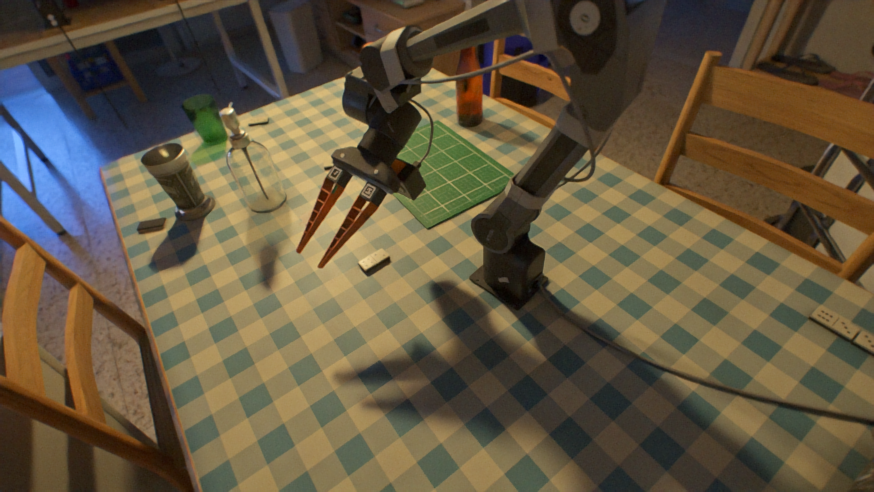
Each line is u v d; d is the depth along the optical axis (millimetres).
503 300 640
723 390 527
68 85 2675
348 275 703
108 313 945
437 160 902
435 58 2461
